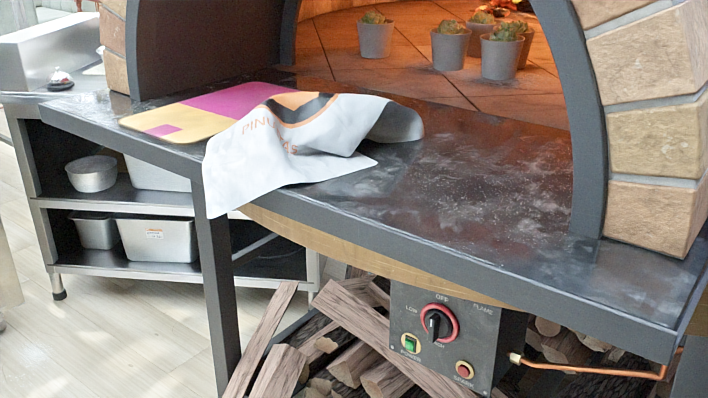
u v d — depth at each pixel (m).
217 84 1.227
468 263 0.628
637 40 0.574
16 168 3.626
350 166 0.835
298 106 0.877
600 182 0.638
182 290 2.484
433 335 1.112
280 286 1.932
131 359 2.110
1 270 2.090
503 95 1.161
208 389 1.979
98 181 2.233
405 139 0.937
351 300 1.662
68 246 2.467
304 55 1.461
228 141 0.854
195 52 1.184
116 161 2.311
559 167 0.842
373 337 1.630
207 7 1.149
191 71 1.194
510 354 1.142
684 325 0.576
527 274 0.600
